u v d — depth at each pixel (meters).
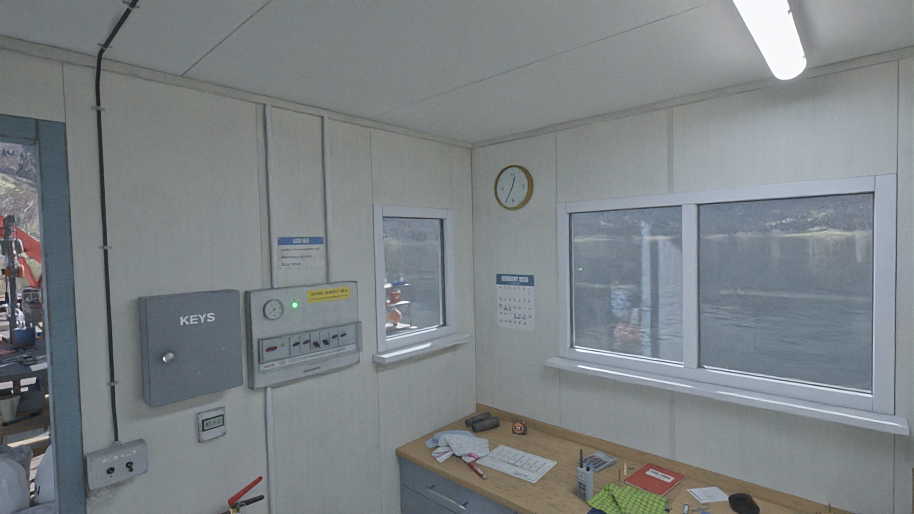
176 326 1.377
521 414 2.397
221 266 1.563
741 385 1.695
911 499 1.402
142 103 1.389
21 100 1.189
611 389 2.050
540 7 1.075
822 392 1.533
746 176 1.662
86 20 1.085
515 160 2.355
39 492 2.901
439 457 2.037
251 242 1.640
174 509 1.460
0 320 10.620
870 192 1.452
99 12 1.050
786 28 1.065
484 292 2.534
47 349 1.262
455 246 2.464
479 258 2.549
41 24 1.099
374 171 2.052
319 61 1.359
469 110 1.901
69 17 1.070
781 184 1.586
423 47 1.279
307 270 1.806
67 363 1.255
